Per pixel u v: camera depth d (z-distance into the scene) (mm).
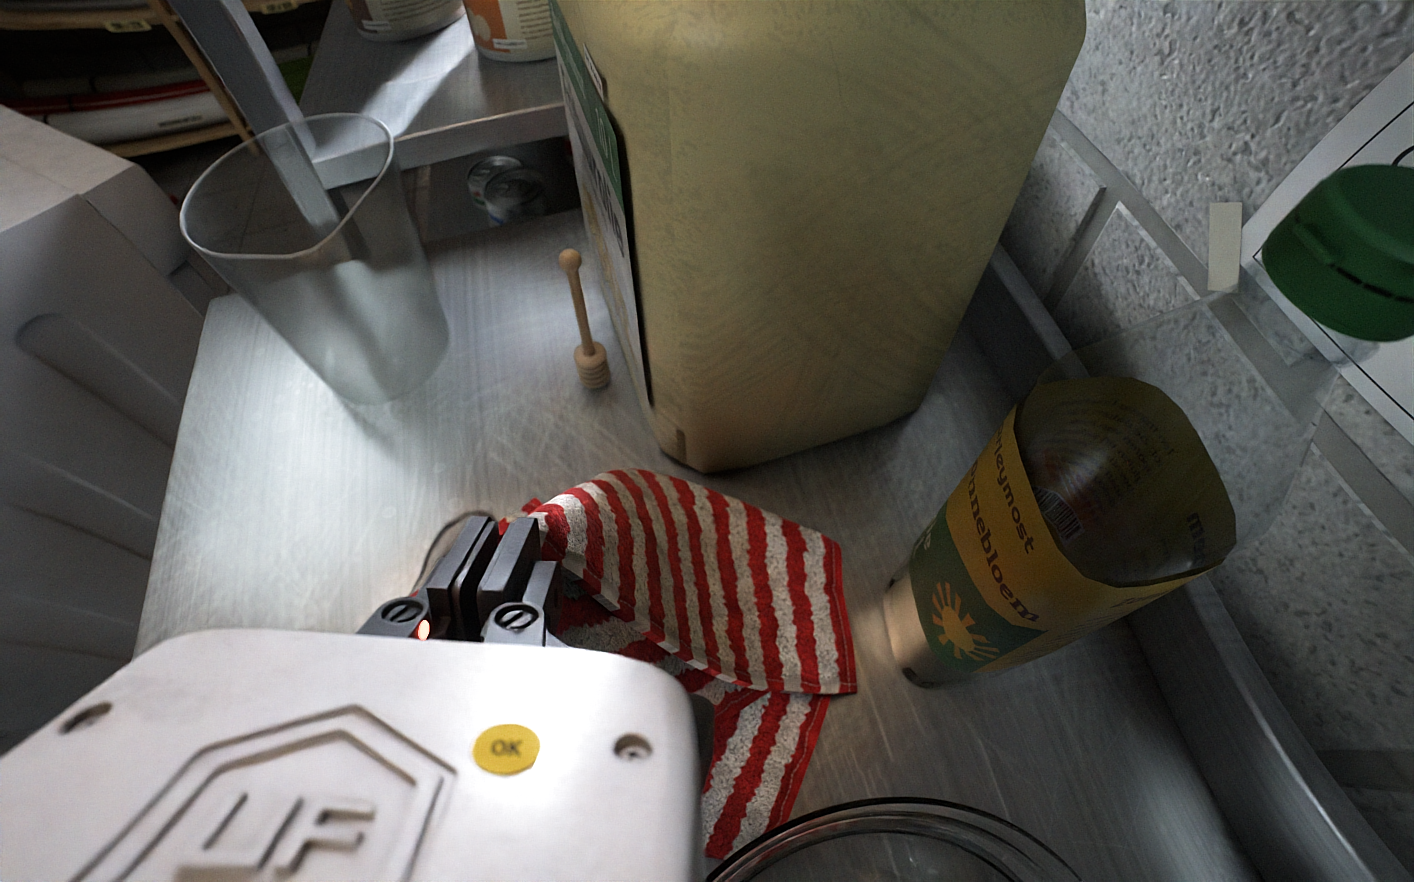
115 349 671
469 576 148
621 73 189
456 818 68
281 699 83
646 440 401
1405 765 232
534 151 1006
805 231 237
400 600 135
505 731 83
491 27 472
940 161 226
